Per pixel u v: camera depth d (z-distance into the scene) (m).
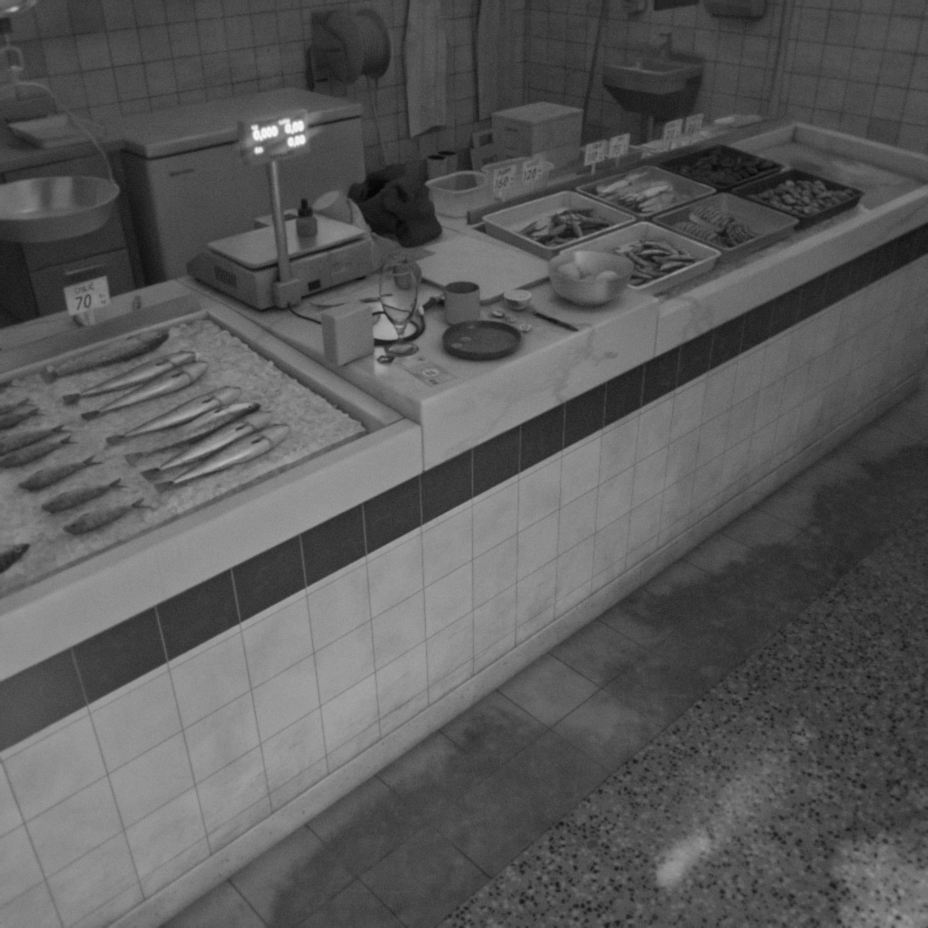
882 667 2.600
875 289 3.287
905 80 4.559
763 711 2.472
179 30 4.587
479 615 2.380
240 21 4.776
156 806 1.865
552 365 2.156
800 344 3.048
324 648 2.030
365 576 2.034
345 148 4.657
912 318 3.619
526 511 2.352
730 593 2.865
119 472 1.813
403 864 2.105
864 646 2.670
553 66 6.012
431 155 5.746
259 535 1.747
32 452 1.808
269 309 2.320
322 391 2.072
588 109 5.939
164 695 1.773
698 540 3.051
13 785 1.618
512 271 2.472
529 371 2.107
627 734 2.410
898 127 4.660
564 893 2.044
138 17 4.436
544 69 6.071
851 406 3.530
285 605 1.902
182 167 4.124
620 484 2.610
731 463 3.026
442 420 1.971
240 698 1.913
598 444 2.461
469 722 2.449
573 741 2.392
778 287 2.744
